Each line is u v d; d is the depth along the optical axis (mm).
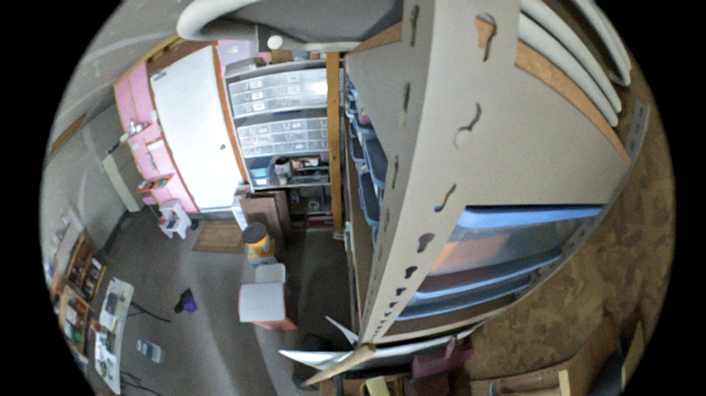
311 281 1974
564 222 169
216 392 964
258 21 144
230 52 937
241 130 1426
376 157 447
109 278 1316
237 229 2411
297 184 1922
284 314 1182
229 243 2234
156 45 632
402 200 96
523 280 341
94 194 1274
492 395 337
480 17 65
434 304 323
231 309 1640
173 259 1940
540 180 93
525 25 53
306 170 1983
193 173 1924
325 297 1855
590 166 82
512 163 83
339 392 575
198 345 1265
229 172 2018
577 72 62
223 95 1382
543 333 301
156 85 1001
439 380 643
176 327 1318
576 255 249
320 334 1581
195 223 2377
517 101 59
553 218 132
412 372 618
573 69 62
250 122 1445
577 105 51
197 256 2040
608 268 146
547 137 70
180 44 814
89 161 987
